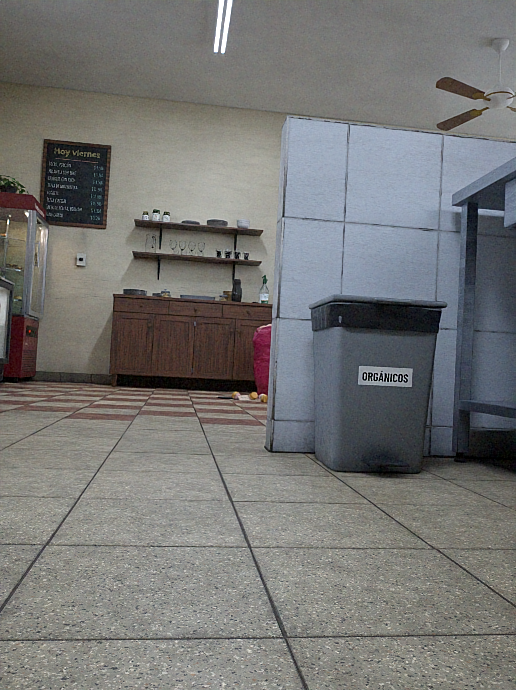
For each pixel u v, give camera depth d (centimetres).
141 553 85.1
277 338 193.0
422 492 139.6
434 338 163.8
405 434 163.3
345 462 161.2
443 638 62.7
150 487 129.5
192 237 624.7
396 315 161.3
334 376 161.3
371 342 161.2
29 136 604.3
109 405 343.6
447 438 200.2
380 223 198.9
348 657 57.5
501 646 61.5
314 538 97.4
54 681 50.5
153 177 620.7
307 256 195.1
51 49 532.9
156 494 123.0
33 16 481.7
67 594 69.1
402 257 199.7
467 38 480.8
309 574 80.2
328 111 632.5
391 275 199.0
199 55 530.5
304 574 80.1
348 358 160.5
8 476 132.9
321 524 106.3
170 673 52.8
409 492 138.9
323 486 140.6
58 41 518.6
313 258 195.4
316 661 56.4
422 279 200.4
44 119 606.8
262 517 109.0
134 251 592.3
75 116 611.2
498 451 202.6
